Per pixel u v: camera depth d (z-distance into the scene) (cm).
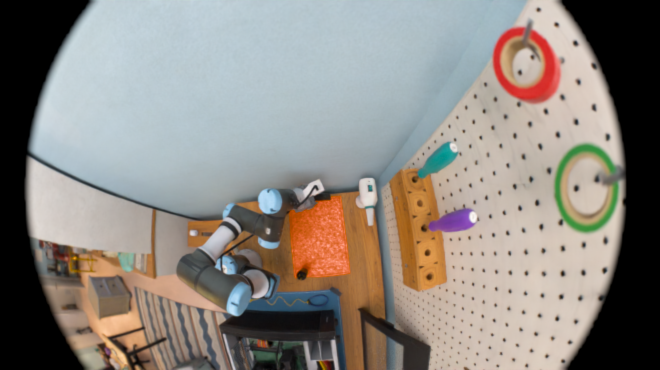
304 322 51.3
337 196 75.2
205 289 25.8
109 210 42.4
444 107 25.8
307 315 56.9
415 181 31.8
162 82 16.0
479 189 18.4
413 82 24.2
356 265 67.1
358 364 52.5
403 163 47.9
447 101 24.5
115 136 20.2
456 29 12.9
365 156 51.4
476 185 19.0
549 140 6.8
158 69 13.7
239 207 46.9
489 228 16.5
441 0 9.6
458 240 23.2
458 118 21.0
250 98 25.2
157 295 123.8
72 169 18.0
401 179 31.5
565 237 5.1
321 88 25.5
